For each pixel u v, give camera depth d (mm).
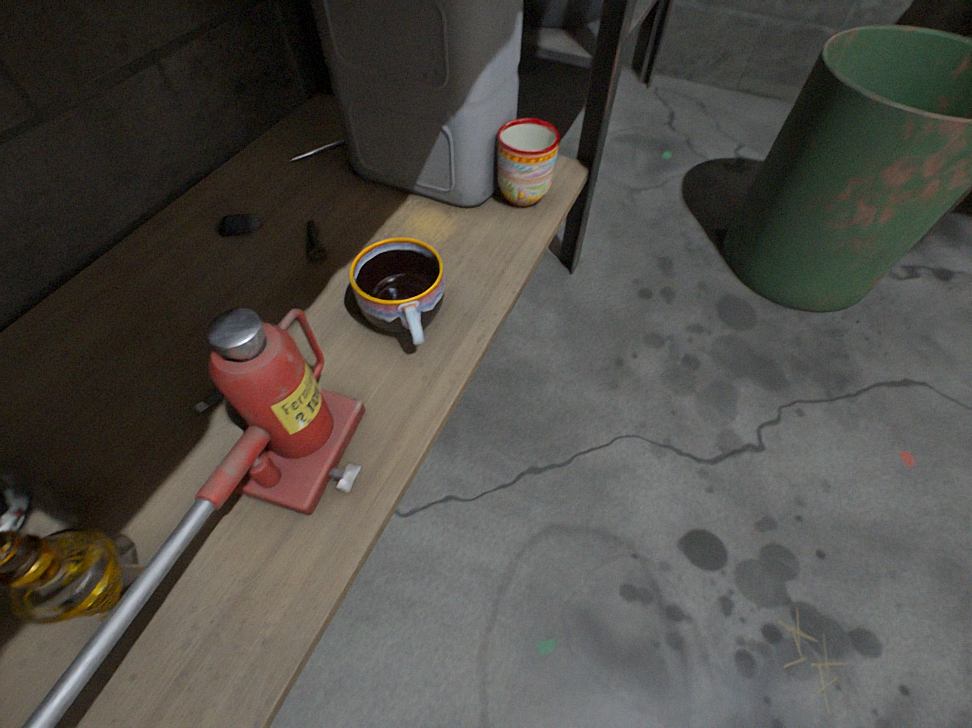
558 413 780
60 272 682
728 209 1073
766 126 1265
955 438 759
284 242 683
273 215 716
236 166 784
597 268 967
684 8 1277
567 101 1331
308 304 618
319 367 498
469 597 627
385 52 583
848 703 565
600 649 595
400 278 619
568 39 894
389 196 742
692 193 1104
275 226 702
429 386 549
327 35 600
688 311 904
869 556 658
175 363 565
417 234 694
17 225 618
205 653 401
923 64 782
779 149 803
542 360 839
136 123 704
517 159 648
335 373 559
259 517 465
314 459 475
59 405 533
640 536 672
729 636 604
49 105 606
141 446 506
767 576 643
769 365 836
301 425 437
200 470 491
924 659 591
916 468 731
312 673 579
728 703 565
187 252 670
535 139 702
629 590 631
